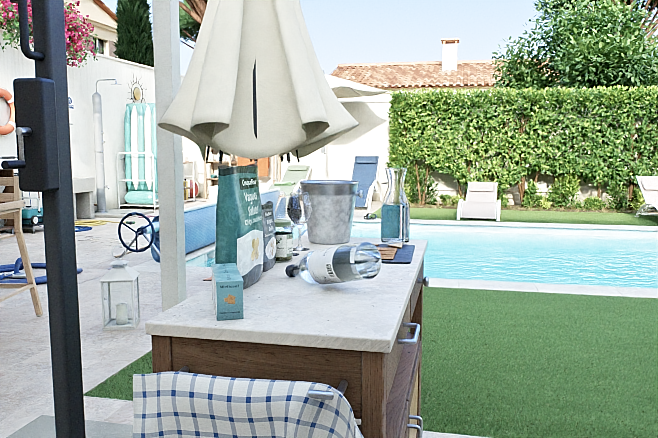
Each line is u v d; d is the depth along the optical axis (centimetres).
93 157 996.2
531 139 1106.7
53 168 161.7
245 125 304.0
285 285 140.8
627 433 238.8
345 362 105.6
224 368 110.8
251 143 304.2
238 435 102.8
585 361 318.9
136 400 108.0
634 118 1064.7
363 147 1234.2
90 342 346.4
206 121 278.3
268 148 306.5
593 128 1123.4
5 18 766.8
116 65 1054.1
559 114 1121.7
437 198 1214.1
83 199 925.4
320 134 311.2
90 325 379.2
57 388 173.7
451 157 1198.5
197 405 103.5
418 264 166.7
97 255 621.1
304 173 1224.6
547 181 1164.7
